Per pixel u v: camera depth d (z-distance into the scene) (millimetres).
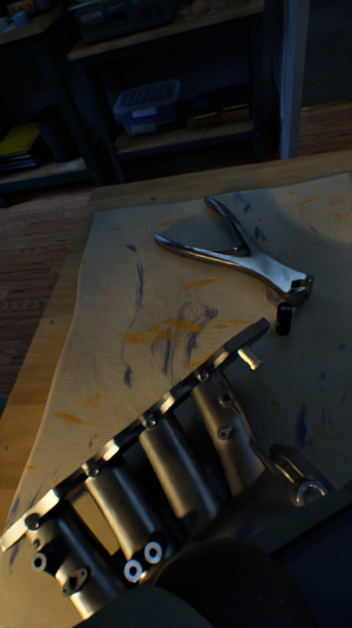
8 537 234
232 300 360
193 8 1439
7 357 1523
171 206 487
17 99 2344
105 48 1524
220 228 435
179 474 220
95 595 197
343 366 291
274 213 429
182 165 2190
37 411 332
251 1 1417
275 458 207
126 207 511
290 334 321
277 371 301
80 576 202
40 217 2191
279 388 292
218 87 2036
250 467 207
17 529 232
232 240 416
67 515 235
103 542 251
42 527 228
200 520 199
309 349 307
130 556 204
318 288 345
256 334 260
